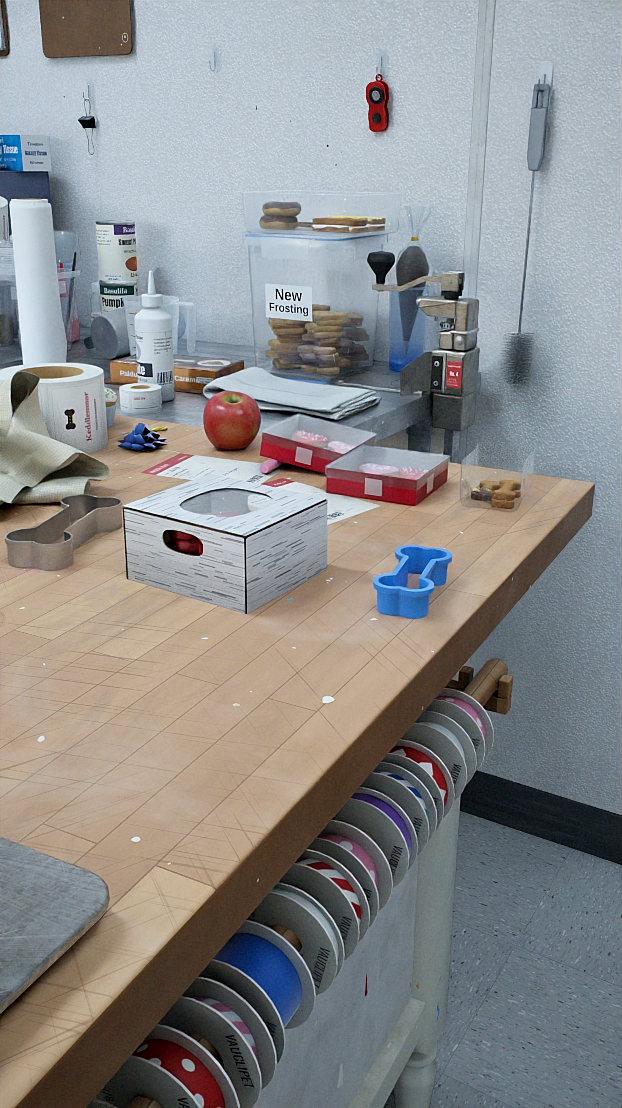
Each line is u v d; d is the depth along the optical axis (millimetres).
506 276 1734
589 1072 1515
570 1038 1572
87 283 2206
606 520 1773
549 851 1993
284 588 827
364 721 640
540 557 957
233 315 2039
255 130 1892
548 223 1672
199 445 1255
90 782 576
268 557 798
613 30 1540
